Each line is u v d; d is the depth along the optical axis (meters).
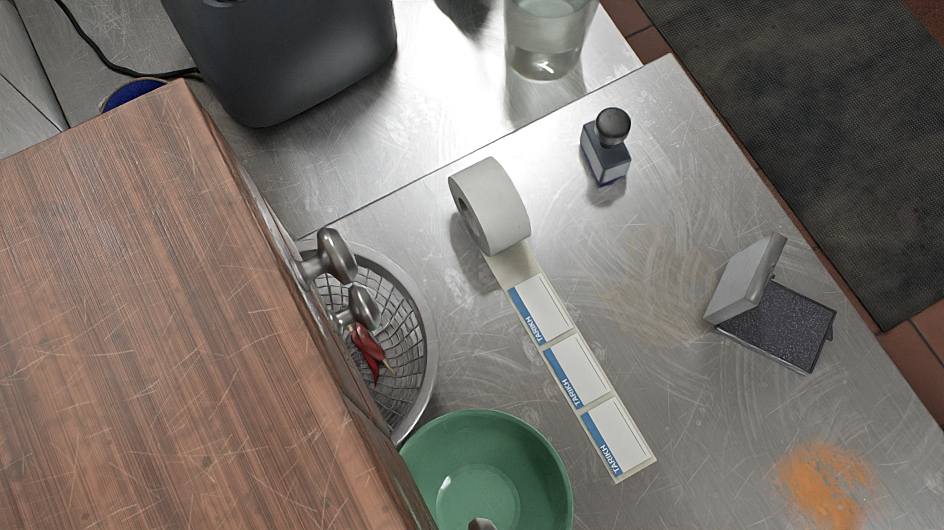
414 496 0.474
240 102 0.848
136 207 0.393
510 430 0.691
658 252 0.787
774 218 0.796
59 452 0.359
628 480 0.724
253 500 0.351
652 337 0.762
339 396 0.364
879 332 1.626
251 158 0.902
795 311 0.755
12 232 0.391
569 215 0.800
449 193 0.809
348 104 0.920
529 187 0.810
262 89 0.835
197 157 0.401
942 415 1.574
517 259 0.786
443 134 0.907
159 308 0.378
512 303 0.773
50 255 0.387
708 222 0.796
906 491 0.717
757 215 0.797
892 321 1.623
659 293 0.775
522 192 0.809
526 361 0.757
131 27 0.955
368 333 0.757
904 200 1.699
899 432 0.733
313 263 0.457
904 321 1.631
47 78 0.953
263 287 0.380
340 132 0.909
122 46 0.947
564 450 0.732
